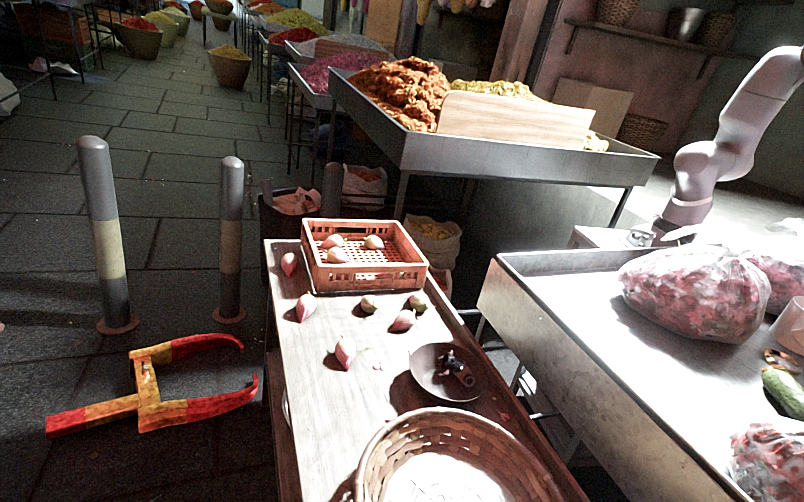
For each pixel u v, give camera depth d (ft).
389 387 3.091
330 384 3.011
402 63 6.870
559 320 2.921
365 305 3.745
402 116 5.377
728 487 2.007
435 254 9.084
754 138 4.076
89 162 5.070
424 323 3.834
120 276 5.886
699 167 4.086
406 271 4.124
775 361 3.128
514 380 6.362
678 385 2.787
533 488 2.503
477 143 5.098
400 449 2.587
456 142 4.996
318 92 9.200
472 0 10.073
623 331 3.213
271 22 20.375
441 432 2.718
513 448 2.648
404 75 6.184
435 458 2.636
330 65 9.812
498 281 3.499
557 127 5.402
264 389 5.401
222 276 6.448
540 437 2.841
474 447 2.710
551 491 2.416
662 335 3.248
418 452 2.646
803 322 3.265
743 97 3.963
